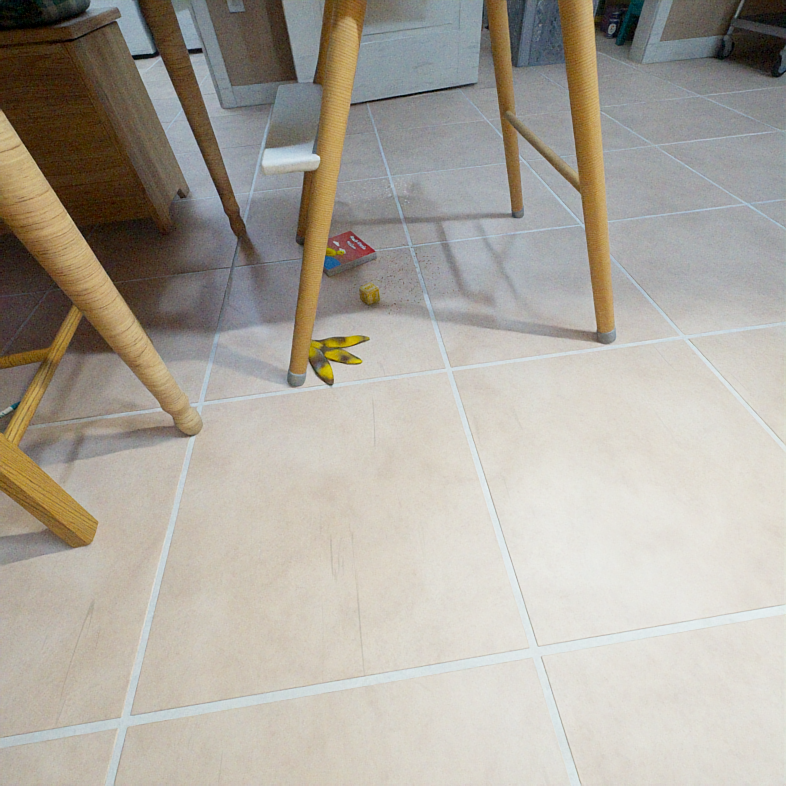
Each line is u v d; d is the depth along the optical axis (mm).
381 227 1163
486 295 927
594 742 421
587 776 405
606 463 631
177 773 424
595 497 595
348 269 1029
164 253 1137
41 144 1004
